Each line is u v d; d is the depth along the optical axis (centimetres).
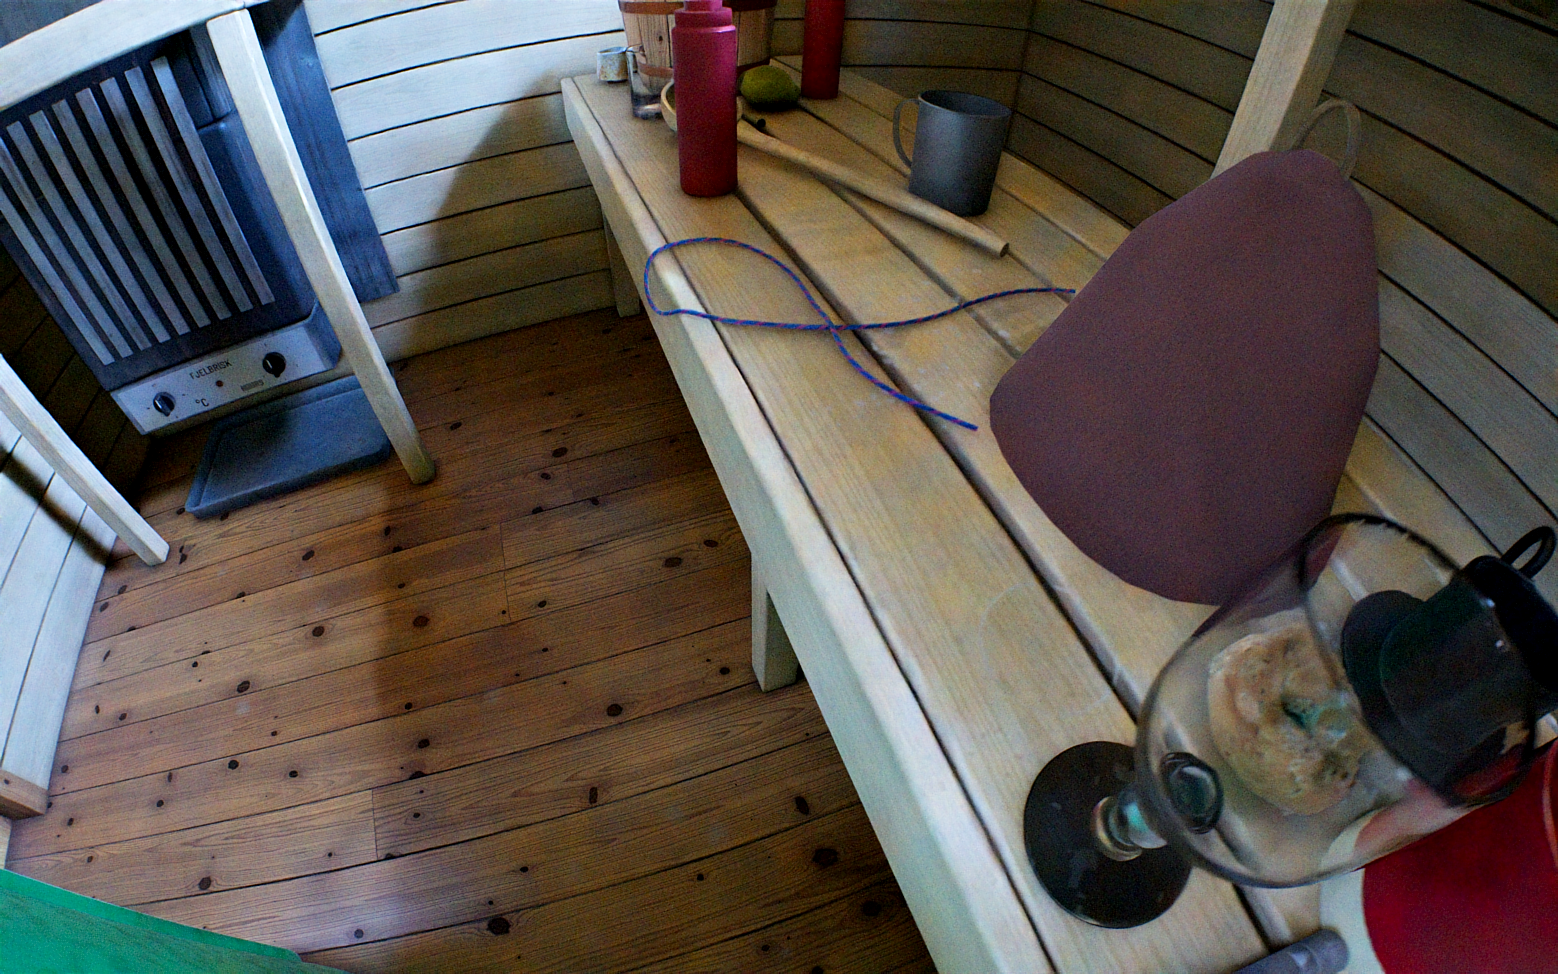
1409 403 65.5
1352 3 27.7
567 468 101.7
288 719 72.1
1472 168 47.1
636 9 69.5
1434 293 57.6
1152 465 26.1
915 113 77.0
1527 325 46.7
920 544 29.9
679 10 43.4
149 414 77.8
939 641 26.6
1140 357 25.4
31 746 59.5
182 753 67.1
